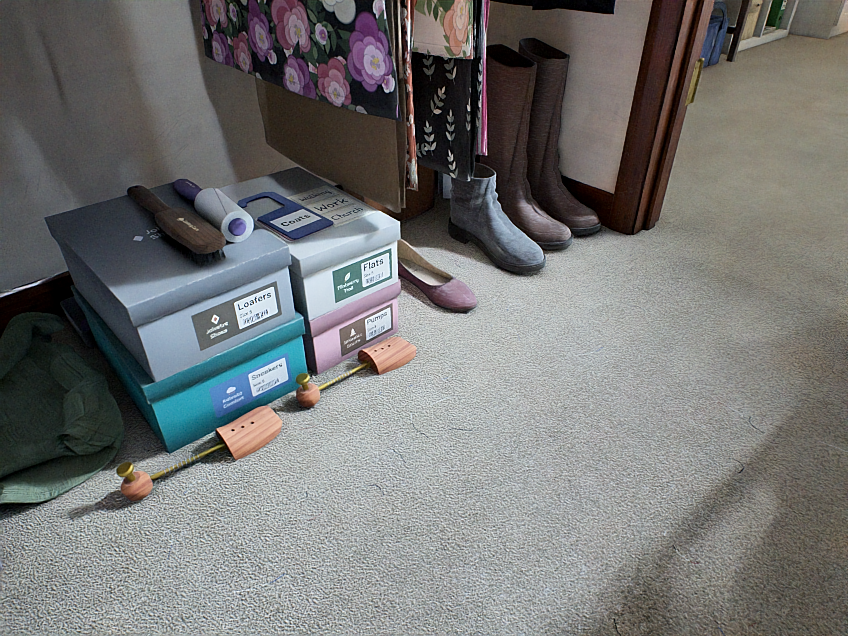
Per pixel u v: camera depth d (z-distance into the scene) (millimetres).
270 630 664
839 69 2825
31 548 745
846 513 795
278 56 911
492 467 854
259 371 914
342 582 711
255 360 899
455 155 1016
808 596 700
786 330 1128
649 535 766
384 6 737
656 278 1278
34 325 1028
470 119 973
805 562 736
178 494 813
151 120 1112
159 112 1116
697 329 1129
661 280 1271
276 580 712
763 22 3208
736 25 2856
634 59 1268
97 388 917
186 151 1182
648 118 1284
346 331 1017
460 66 932
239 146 1252
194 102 1151
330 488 822
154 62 1073
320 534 764
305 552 743
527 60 1299
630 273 1294
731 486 830
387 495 814
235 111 1214
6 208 1017
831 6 3343
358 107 802
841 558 741
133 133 1101
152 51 1063
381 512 791
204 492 816
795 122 2161
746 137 2024
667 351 1074
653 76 1239
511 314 1165
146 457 865
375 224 968
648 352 1071
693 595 700
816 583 714
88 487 821
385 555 740
